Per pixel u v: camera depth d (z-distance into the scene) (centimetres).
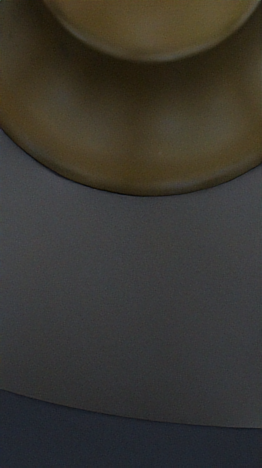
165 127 27.3
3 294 28.4
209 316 28.7
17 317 28.4
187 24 24.0
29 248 28.6
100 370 28.3
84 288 28.6
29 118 28.1
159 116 27.0
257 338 28.7
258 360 28.6
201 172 28.4
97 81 26.0
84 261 28.7
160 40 24.0
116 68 25.0
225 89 26.9
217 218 29.0
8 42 27.6
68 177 28.7
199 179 28.5
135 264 28.7
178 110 26.9
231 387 28.5
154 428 6.1
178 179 28.4
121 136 27.6
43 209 28.8
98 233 28.8
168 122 27.2
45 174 28.9
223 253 28.9
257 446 6.0
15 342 28.3
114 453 6.0
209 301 28.7
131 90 26.0
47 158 28.5
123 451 6.0
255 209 29.1
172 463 5.9
